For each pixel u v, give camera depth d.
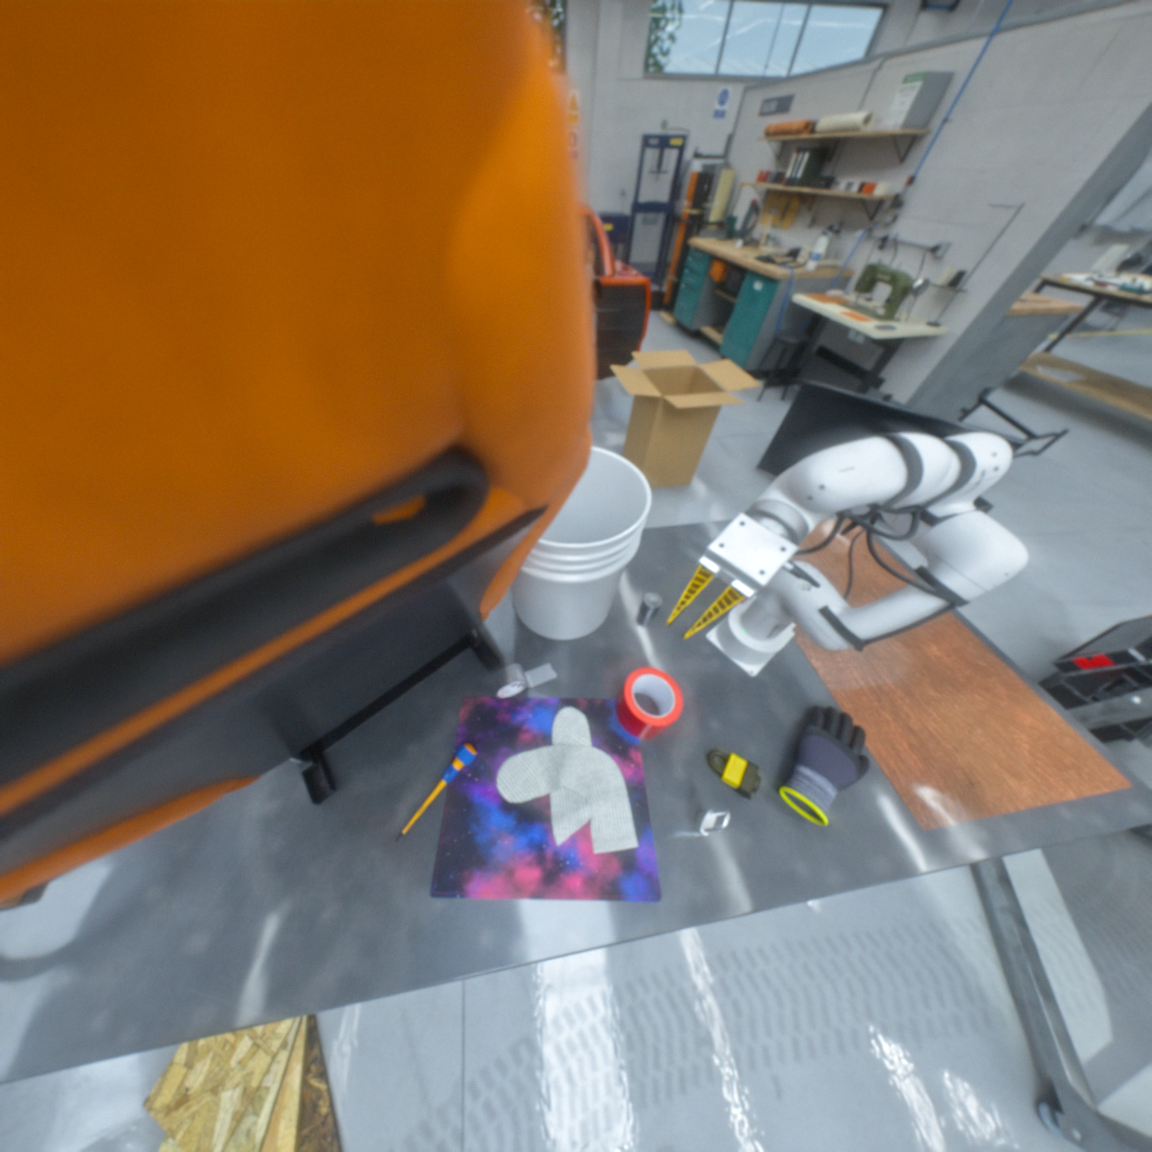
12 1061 0.446
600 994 0.969
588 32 4.529
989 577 0.440
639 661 0.805
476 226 0.074
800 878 0.564
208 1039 0.874
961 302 2.378
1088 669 1.310
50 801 0.165
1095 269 3.161
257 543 0.110
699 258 4.044
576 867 0.570
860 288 2.683
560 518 0.885
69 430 0.055
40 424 0.052
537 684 0.768
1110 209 4.161
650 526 2.198
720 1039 0.921
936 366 2.545
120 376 0.054
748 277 3.331
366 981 0.491
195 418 0.065
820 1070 0.891
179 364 0.057
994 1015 0.950
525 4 0.059
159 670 0.153
